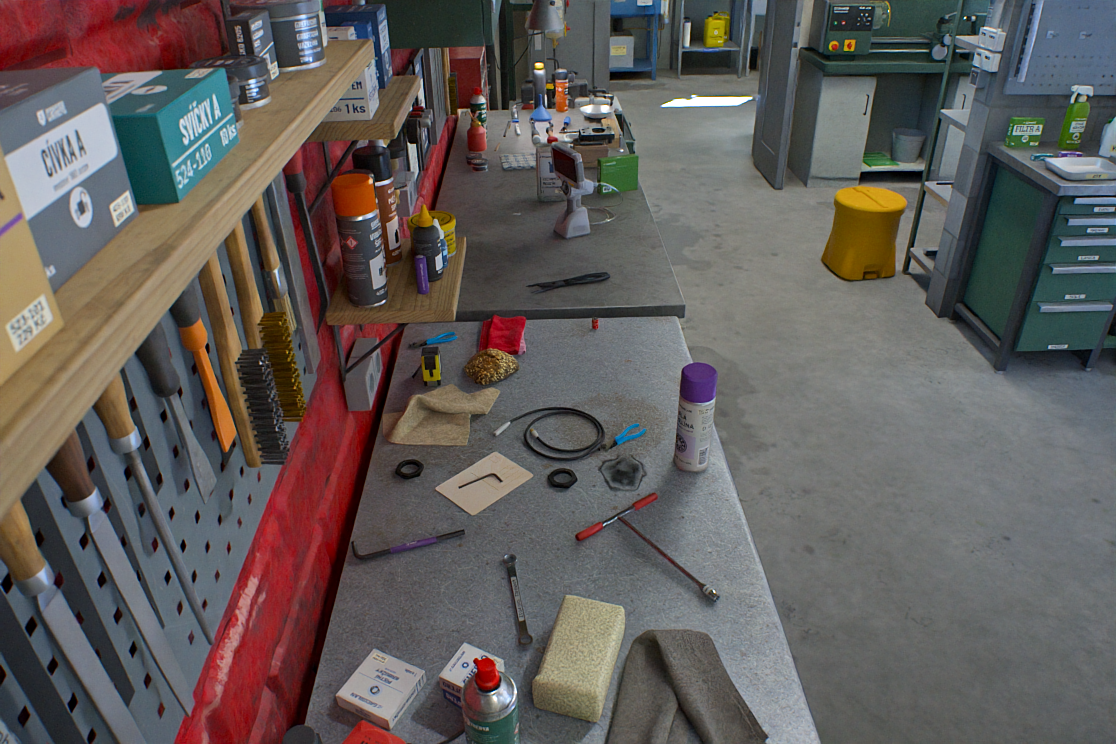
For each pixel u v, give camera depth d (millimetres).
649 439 1561
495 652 1139
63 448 463
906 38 5126
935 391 3292
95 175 401
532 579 1256
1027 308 3217
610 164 2681
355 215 1201
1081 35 3129
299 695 1109
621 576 1258
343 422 1418
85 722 540
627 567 1274
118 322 344
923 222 4863
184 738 749
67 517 532
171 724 668
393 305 1289
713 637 1153
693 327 3786
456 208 2640
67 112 376
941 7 5238
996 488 2769
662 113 7104
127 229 430
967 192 3512
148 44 722
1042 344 3291
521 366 1797
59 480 473
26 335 311
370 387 1465
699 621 1179
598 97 4034
